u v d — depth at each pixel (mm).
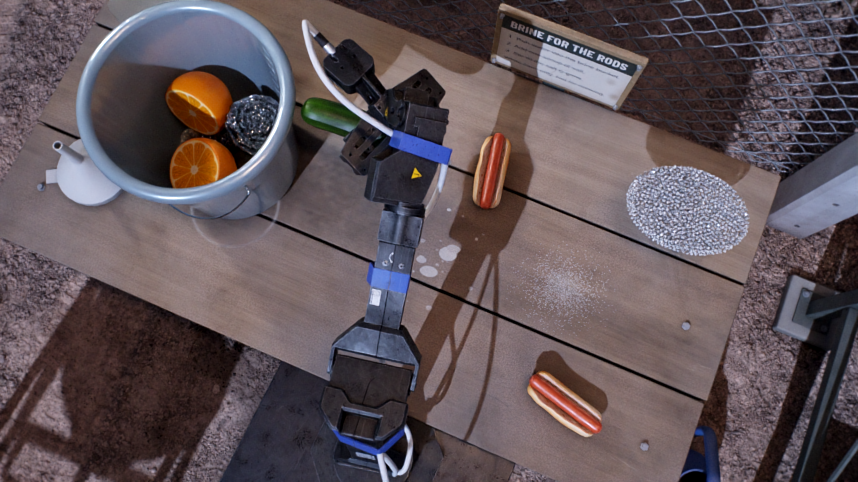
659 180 1064
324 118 971
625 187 1213
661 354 1151
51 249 1192
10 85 2011
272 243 1193
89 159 1167
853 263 1893
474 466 1209
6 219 1203
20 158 1227
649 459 1116
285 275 1181
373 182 775
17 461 1787
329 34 1277
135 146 1078
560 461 1115
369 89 848
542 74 1200
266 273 1182
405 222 796
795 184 1786
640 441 1122
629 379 1143
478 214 1203
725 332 1159
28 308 1872
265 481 1204
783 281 1883
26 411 1814
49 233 1198
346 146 870
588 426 1093
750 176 1217
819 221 1767
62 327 1860
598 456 1117
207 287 1177
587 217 1202
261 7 1289
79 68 1264
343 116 973
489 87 1254
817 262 1893
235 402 1818
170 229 1199
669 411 1132
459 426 1127
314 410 1230
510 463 1210
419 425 1215
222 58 1108
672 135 1233
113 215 1204
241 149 1092
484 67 1262
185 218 1203
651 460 1115
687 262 1195
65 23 2053
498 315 1186
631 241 1193
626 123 1238
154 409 1815
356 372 824
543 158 1225
